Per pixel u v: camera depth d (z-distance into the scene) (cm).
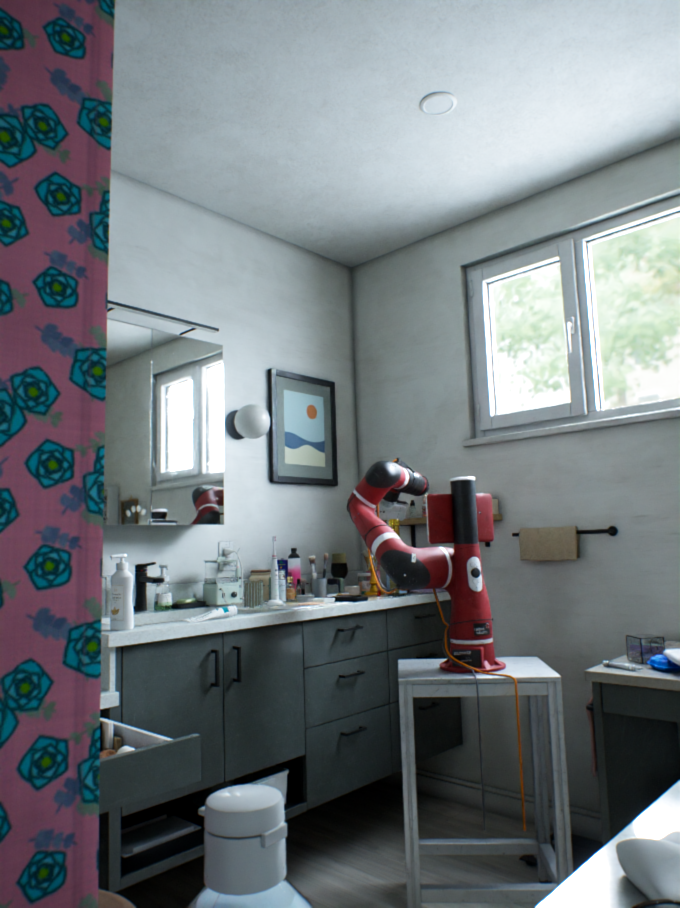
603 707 192.2
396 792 308.5
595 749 213.4
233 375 294.8
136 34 192.9
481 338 306.4
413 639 277.7
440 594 291.5
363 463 346.2
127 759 138.3
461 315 311.9
